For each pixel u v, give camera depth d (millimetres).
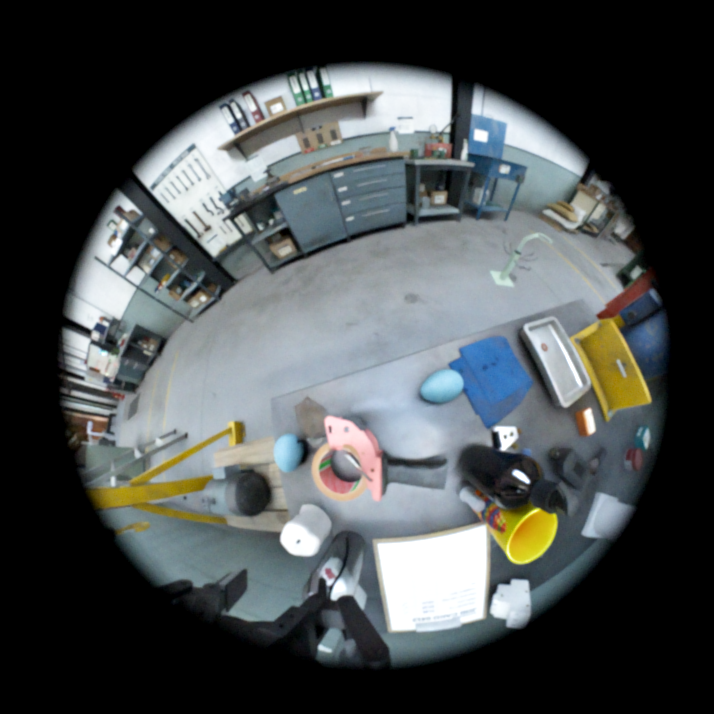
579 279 877
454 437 243
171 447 1092
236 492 337
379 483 190
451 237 1371
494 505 139
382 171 904
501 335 289
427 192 1381
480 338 297
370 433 271
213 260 1450
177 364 1609
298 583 281
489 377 262
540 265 1040
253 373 1161
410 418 271
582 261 949
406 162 908
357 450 212
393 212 1336
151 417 1412
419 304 1093
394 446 258
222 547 412
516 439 213
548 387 220
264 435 949
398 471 206
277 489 466
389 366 314
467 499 171
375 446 260
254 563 355
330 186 967
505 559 123
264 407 1027
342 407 302
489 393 252
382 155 744
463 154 717
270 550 473
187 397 1284
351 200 1142
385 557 177
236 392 1132
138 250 597
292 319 1286
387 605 124
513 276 1043
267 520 420
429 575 145
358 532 208
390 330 1056
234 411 1069
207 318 1777
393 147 721
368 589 150
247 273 1953
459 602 98
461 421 250
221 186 783
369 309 1158
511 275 1051
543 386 230
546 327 264
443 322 1004
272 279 1650
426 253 1309
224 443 982
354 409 296
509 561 118
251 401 1068
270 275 1708
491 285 1046
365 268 1358
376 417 283
